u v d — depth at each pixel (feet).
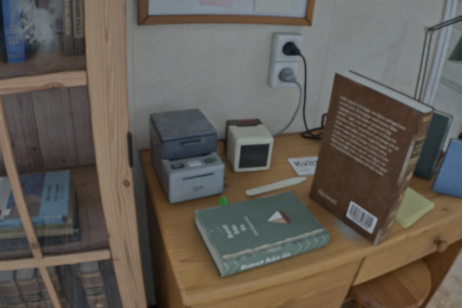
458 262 5.250
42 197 2.110
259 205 2.318
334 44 3.208
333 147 2.298
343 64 3.354
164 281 2.758
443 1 3.405
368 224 2.198
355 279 2.377
